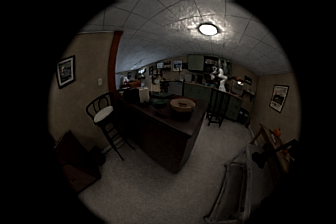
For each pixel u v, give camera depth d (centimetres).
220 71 107.2
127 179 41.6
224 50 71.4
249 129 124.7
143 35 45.5
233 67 123.9
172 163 43.7
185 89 231.2
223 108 179.1
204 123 167.6
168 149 33.9
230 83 166.3
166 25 27.6
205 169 68.0
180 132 24.0
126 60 157.7
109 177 26.0
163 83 343.9
